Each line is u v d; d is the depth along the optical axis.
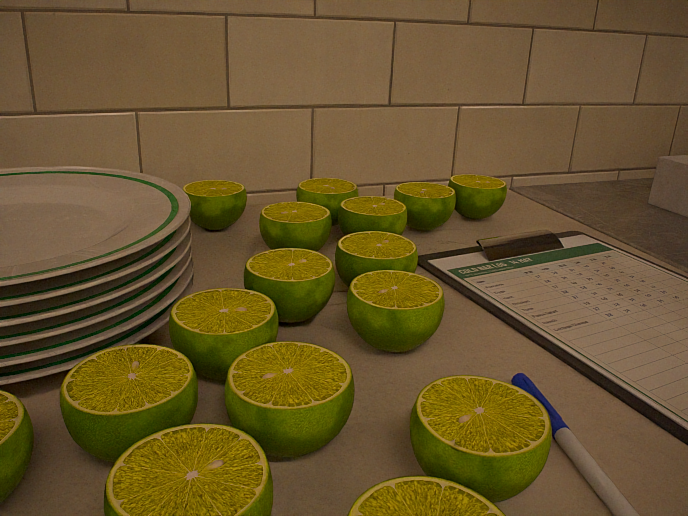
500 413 0.288
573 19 0.796
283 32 0.670
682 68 0.895
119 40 0.615
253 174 0.720
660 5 0.838
